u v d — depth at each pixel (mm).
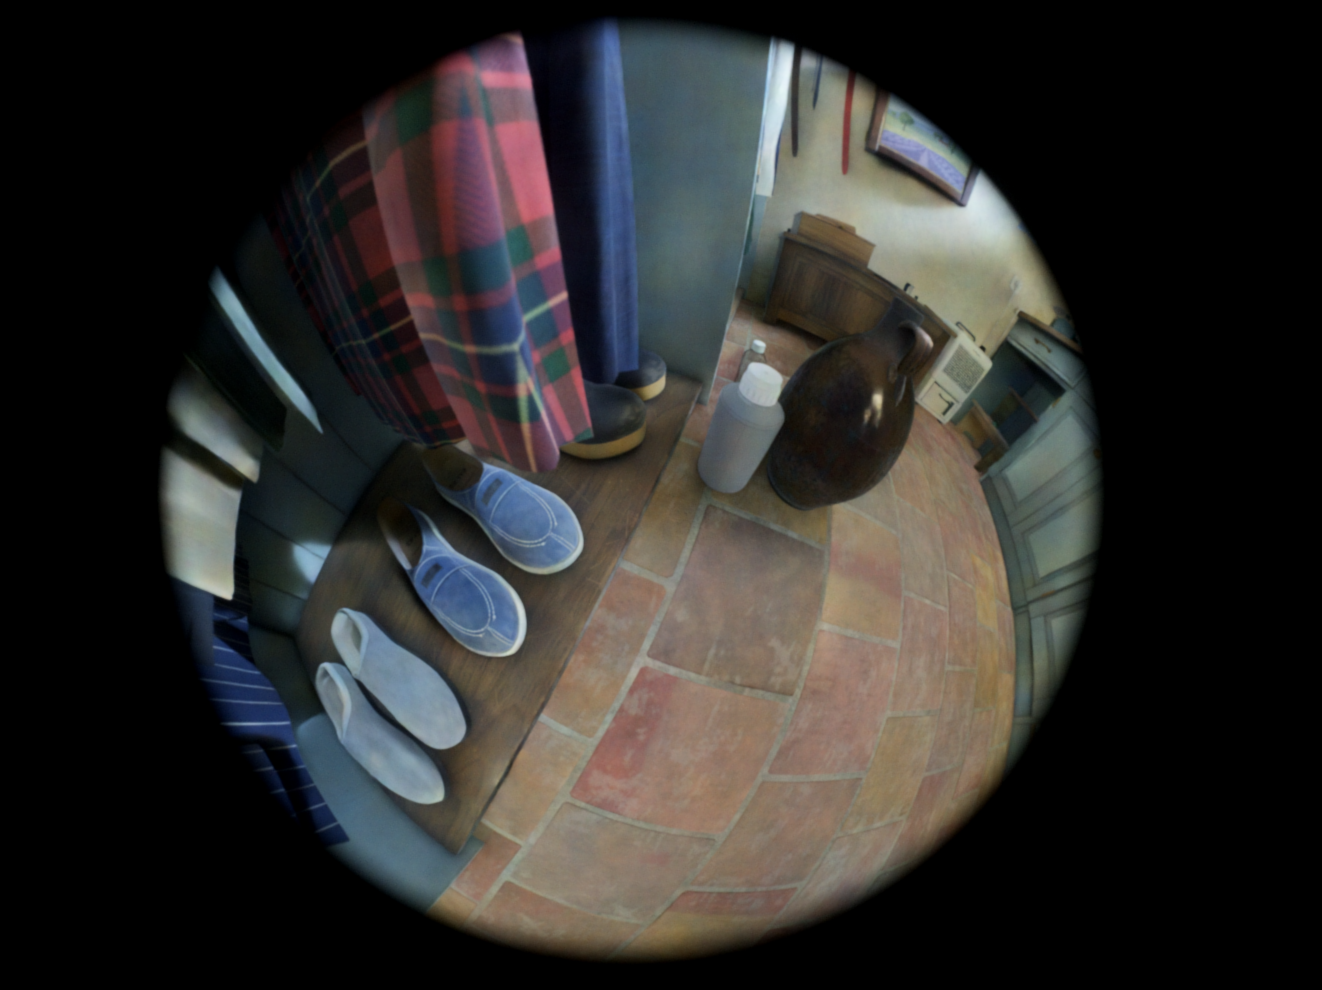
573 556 286
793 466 326
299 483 193
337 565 261
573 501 348
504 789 164
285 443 151
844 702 222
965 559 309
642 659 297
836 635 289
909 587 308
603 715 251
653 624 323
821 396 246
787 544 379
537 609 272
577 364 125
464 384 103
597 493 355
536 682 225
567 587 288
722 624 318
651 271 342
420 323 77
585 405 148
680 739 230
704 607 332
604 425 332
